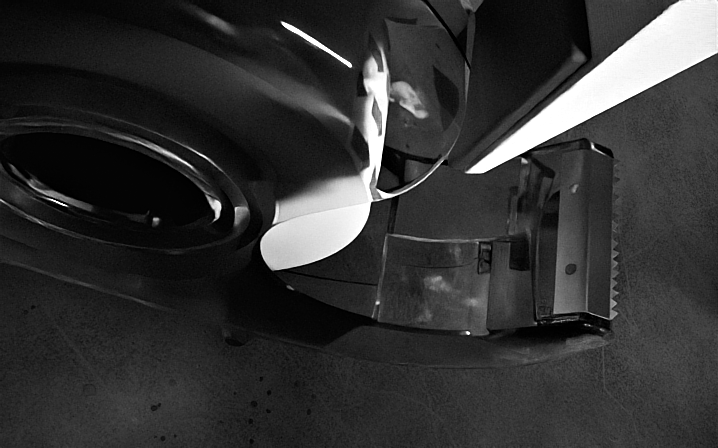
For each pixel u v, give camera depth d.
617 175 0.186
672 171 0.194
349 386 0.142
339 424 0.139
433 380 0.149
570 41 0.073
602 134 0.189
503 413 0.152
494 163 0.098
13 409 0.120
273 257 0.113
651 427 0.165
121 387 0.127
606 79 0.075
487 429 0.150
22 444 0.119
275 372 0.138
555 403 0.158
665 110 0.201
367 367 0.145
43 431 0.120
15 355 0.122
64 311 0.128
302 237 0.106
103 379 0.126
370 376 0.144
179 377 0.131
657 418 0.166
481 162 0.098
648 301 0.176
